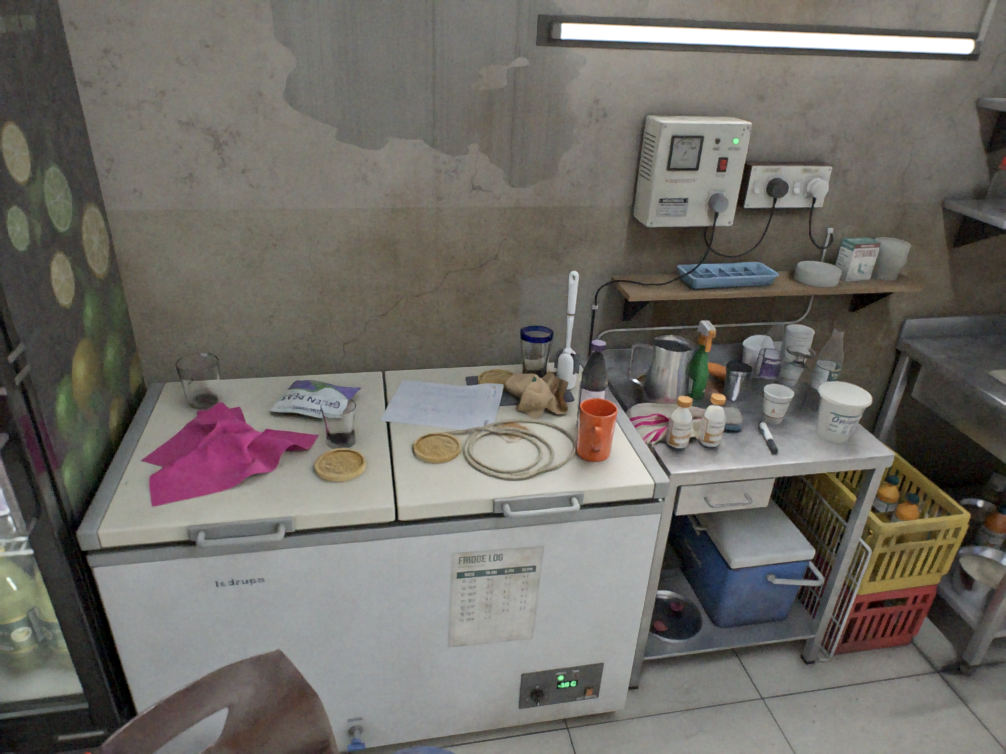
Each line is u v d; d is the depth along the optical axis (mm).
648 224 1882
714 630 2145
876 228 2154
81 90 1590
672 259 2073
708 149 1814
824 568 2238
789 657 2229
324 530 1475
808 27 1824
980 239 2130
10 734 1508
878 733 2006
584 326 2124
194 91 1633
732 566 2015
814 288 2019
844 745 1968
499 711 1850
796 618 2201
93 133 1635
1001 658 2260
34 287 1263
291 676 1129
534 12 1687
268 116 1687
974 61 1958
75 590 1370
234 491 1477
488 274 1986
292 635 1585
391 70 1689
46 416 1282
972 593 2187
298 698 1141
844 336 2327
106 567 1405
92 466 1479
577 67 1767
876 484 1879
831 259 2176
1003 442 2035
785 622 2185
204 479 1506
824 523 2237
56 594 1360
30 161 1274
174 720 1038
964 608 2186
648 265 2067
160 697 1599
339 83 1681
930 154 2069
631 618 1774
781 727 2010
